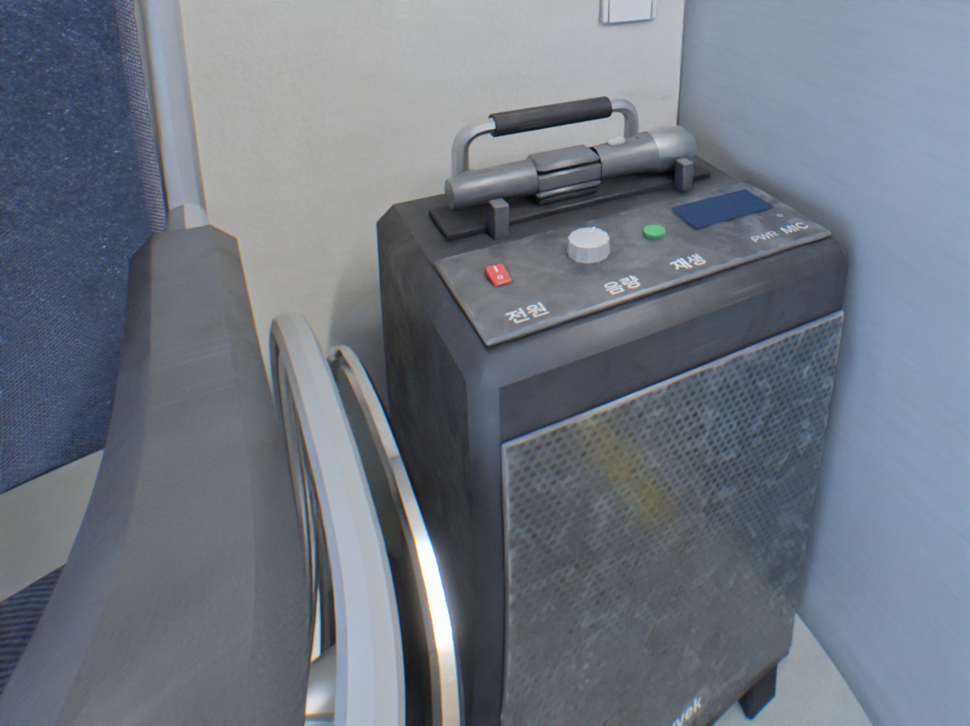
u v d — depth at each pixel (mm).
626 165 669
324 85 685
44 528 662
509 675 514
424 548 407
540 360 466
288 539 190
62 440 398
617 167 665
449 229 591
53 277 373
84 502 670
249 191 674
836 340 619
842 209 702
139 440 213
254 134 663
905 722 711
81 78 357
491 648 513
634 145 679
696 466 564
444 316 504
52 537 668
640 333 503
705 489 579
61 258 373
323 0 665
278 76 662
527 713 533
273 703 159
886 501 692
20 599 387
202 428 216
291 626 172
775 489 632
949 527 632
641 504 542
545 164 628
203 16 617
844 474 738
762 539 644
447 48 739
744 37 795
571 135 847
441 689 374
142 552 182
